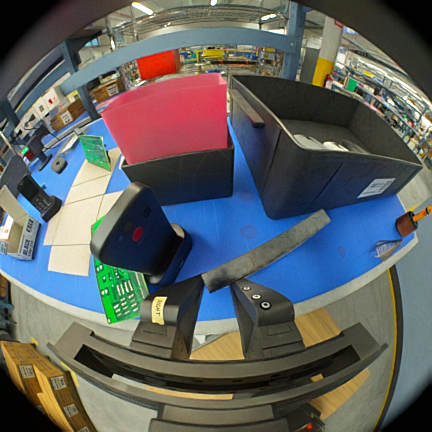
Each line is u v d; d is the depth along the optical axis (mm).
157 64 517
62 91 255
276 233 197
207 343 252
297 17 183
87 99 492
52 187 272
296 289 160
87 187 251
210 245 192
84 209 223
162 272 148
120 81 768
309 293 156
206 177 180
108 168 264
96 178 264
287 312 58
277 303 63
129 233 85
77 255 178
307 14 2360
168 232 149
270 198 176
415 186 1473
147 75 559
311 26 2454
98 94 732
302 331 242
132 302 129
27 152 239
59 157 298
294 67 406
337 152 98
